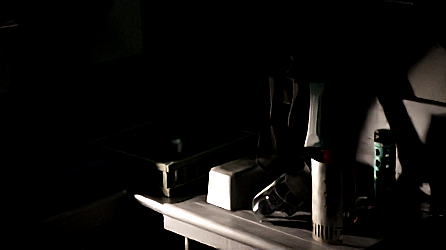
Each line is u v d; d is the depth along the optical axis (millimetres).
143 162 3932
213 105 4461
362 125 3864
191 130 4595
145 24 4775
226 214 3663
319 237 3385
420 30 3360
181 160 3884
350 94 3884
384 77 3796
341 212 3341
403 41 3707
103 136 4232
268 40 4205
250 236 3422
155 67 4713
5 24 3374
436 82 3630
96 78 4612
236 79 4329
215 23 4423
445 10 3437
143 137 4546
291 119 3418
